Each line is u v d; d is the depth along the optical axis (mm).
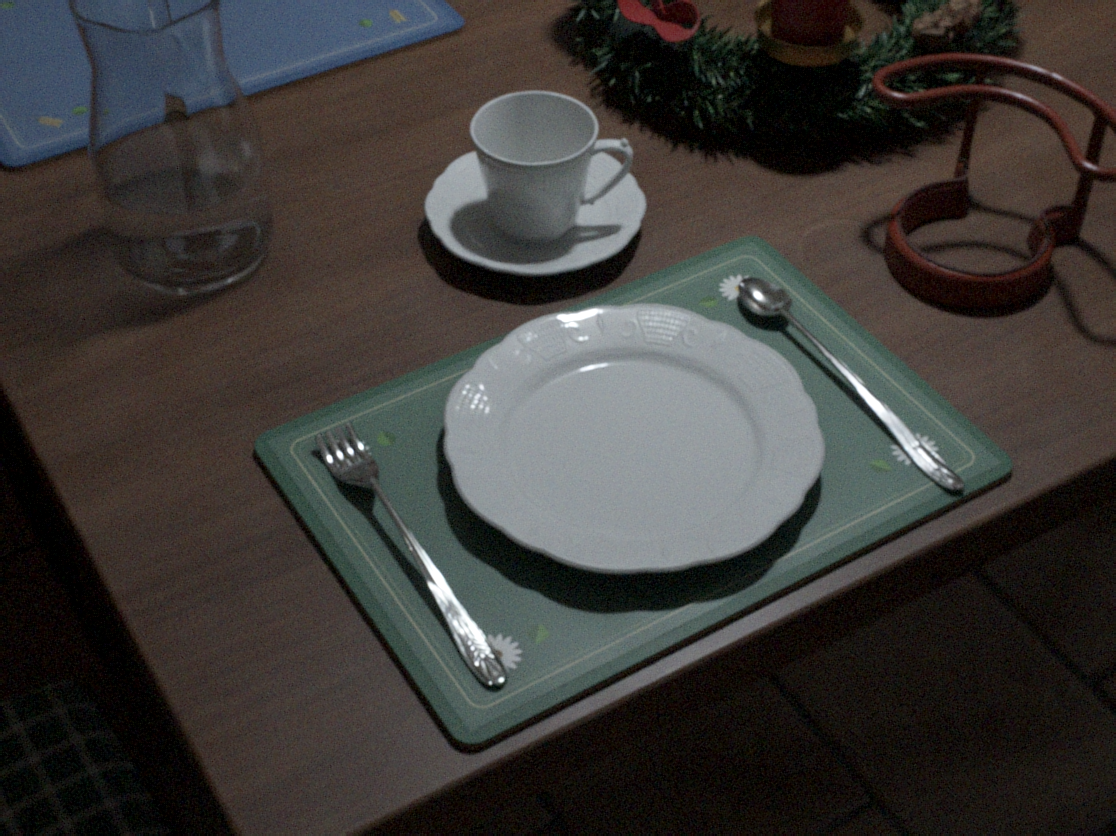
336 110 1196
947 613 1814
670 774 1670
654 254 1080
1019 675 1755
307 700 832
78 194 1127
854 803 1646
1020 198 1121
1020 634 1794
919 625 1803
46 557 1294
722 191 1127
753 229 1098
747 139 1170
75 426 969
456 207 1093
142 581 887
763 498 900
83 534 911
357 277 1064
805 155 1156
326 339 1022
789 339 1013
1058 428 966
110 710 1191
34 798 1100
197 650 854
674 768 1675
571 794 1654
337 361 1008
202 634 861
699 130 1178
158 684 840
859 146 1163
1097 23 1276
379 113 1194
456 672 837
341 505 918
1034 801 1647
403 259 1077
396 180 1137
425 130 1179
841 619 990
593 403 966
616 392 972
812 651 996
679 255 1079
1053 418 972
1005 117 1188
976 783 1662
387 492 924
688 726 1711
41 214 1112
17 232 1098
